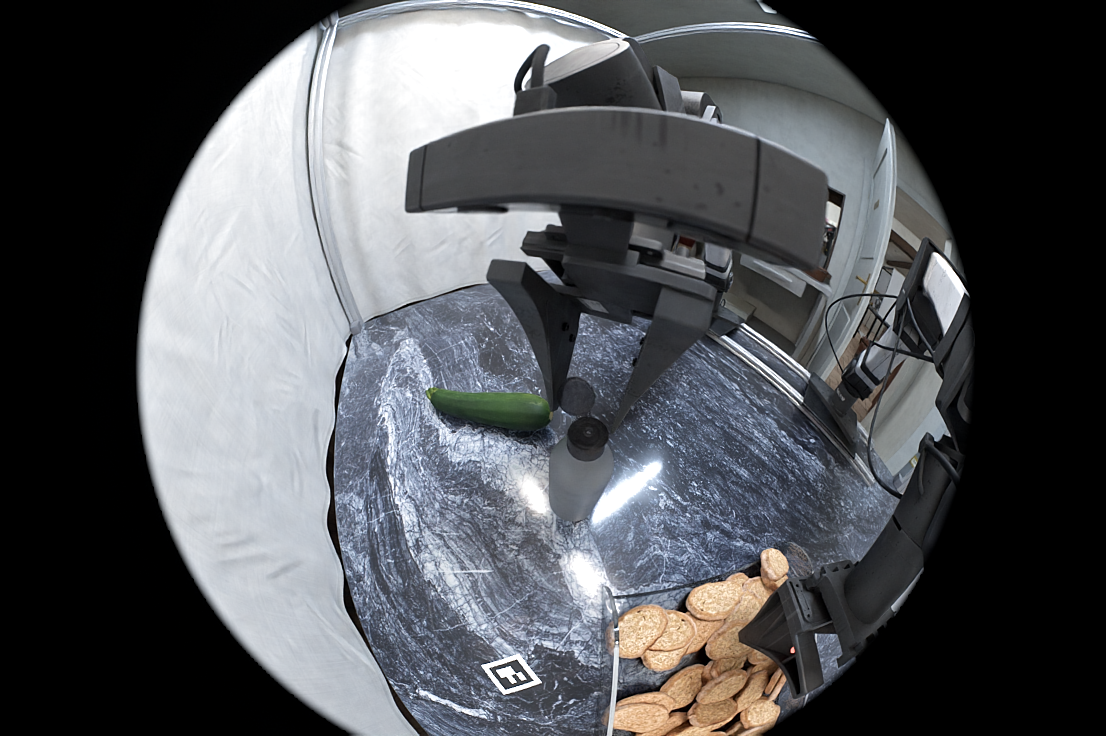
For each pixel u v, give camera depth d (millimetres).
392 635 107
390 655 84
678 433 329
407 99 257
